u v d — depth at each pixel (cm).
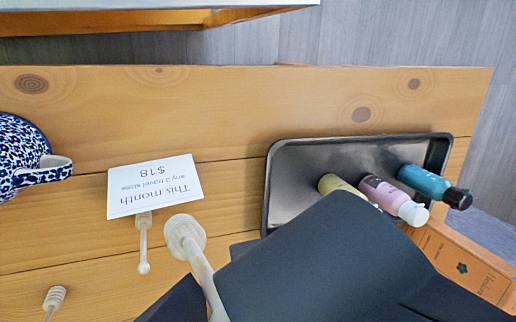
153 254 41.2
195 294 9.4
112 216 29.5
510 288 40.6
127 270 40.8
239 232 44.9
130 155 35.1
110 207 30.4
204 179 39.4
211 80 34.9
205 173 39.2
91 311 41.3
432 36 135.4
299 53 117.5
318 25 115.7
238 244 9.1
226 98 36.3
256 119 38.7
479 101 51.2
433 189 44.1
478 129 170.1
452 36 139.2
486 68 48.9
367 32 123.9
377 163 48.2
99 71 30.8
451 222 108.1
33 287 37.2
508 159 190.7
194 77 34.1
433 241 51.4
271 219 45.3
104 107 32.2
